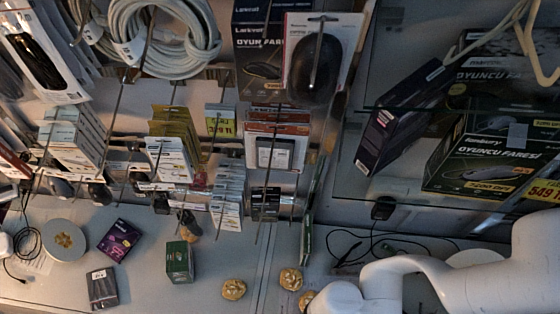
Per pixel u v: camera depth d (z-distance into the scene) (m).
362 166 0.763
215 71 0.759
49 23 0.652
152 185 1.025
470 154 0.622
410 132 0.691
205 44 0.599
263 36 0.495
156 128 0.799
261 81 0.641
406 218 1.142
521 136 0.568
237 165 1.006
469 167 0.649
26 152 1.250
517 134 0.570
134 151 1.075
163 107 0.785
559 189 0.678
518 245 0.595
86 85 0.780
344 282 0.792
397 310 0.773
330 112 0.788
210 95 0.854
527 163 0.610
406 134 0.687
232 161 0.991
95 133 0.924
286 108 0.749
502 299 0.599
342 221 1.256
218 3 0.653
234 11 0.535
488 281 0.611
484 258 1.011
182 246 1.164
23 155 1.230
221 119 0.775
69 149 0.873
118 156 1.161
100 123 0.945
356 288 0.788
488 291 0.611
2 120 1.107
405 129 0.665
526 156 0.597
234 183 0.989
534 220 0.580
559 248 0.552
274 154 0.798
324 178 1.003
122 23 0.562
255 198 0.981
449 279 0.663
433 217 1.128
